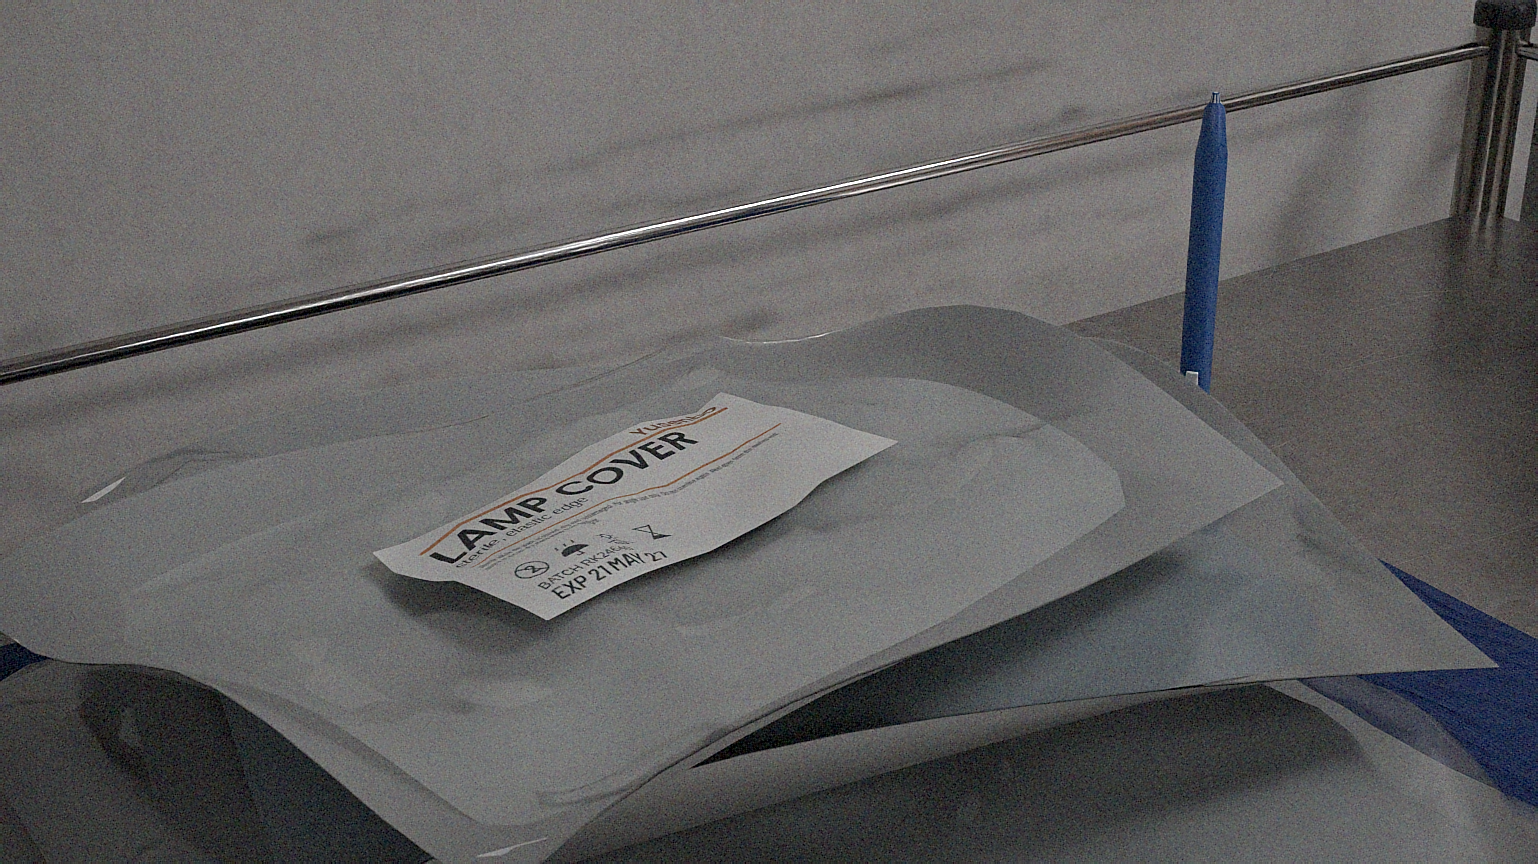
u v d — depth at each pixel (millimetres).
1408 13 978
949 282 875
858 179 738
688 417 495
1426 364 775
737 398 500
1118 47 880
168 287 679
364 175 704
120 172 656
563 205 753
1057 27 857
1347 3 951
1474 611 597
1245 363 779
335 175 698
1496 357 780
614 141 756
